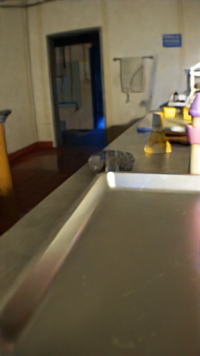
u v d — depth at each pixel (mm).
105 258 263
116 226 325
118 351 157
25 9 3885
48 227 333
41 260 225
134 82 3807
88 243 292
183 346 156
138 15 3452
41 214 370
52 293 217
